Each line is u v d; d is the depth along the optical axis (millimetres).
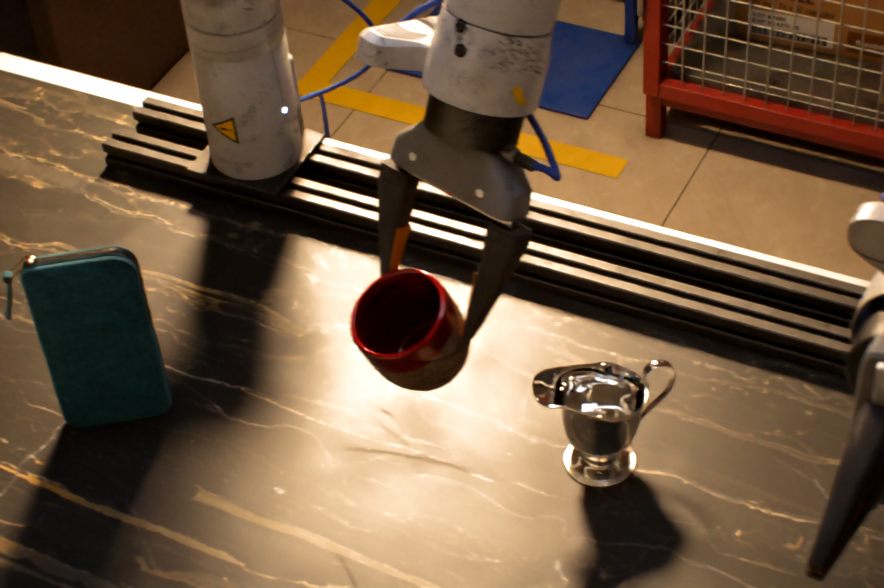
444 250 1680
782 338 1546
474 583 1407
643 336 1596
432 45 1090
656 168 2888
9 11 3354
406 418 1542
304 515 1469
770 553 1409
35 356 1629
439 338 1144
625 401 1475
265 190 1725
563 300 1637
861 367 851
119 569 1441
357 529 1455
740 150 2907
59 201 1792
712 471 1475
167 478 1509
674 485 1467
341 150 1773
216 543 1454
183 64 3189
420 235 1675
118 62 3014
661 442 1502
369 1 3297
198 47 1646
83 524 1478
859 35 2831
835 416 1510
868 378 852
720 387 1544
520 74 1073
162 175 1795
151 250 1727
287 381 1584
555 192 2860
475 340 1606
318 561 1433
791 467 1472
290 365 1599
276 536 1455
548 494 1468
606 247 1655
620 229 1659
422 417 1541
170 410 1568
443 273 1675
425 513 1462
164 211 1769
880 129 2713
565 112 3004
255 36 1631
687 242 1639
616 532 1435
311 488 1490
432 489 1481
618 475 1474
